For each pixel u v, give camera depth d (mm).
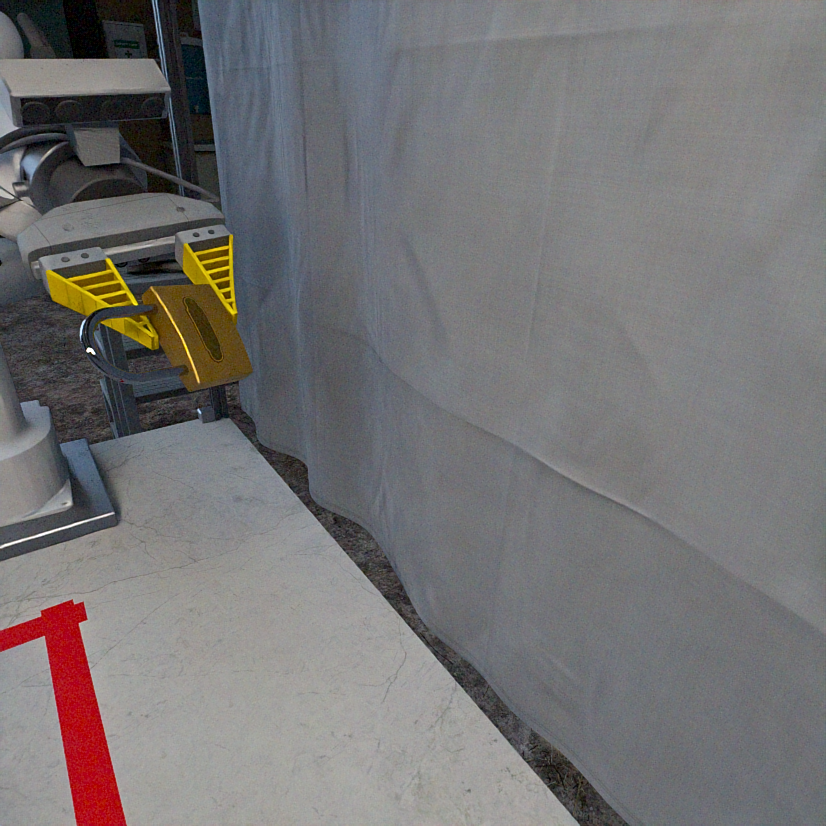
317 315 573
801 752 264
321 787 397
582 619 370
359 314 536
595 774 399
